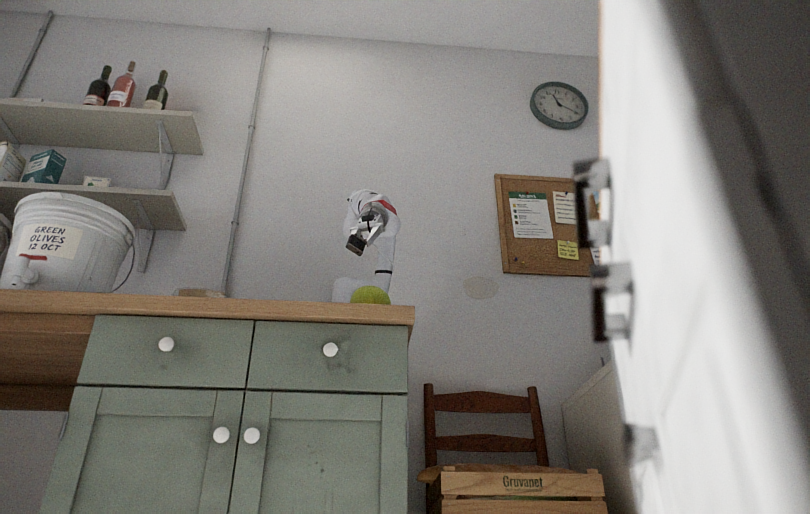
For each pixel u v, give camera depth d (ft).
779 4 0.957
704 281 0.988
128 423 3.963
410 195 7.494
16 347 4.891
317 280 6.770
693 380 1.239
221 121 7.797
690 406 1.205
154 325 4.294
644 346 1.818
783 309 0.726
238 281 6.668
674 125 1.041
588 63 9.059
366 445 4.041
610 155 2.021
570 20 8.578
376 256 7.003
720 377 0.950
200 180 7.300
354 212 6.086
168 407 4.017
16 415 5.732
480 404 6.106
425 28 8.694
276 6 8.371
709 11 0.988
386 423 4.104
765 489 0.842
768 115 0.863
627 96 1.502
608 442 5.088
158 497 3.757
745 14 0.965
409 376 6.308
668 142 1.107
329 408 4.118
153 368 4.138
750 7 0.969
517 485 4.501
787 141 0.835
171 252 6.769
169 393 4.064
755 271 0.758
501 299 6.877
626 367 2.453
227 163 7.467
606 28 1.708
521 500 4.451
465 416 6.151
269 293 6.632
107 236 4.873
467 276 6.987
